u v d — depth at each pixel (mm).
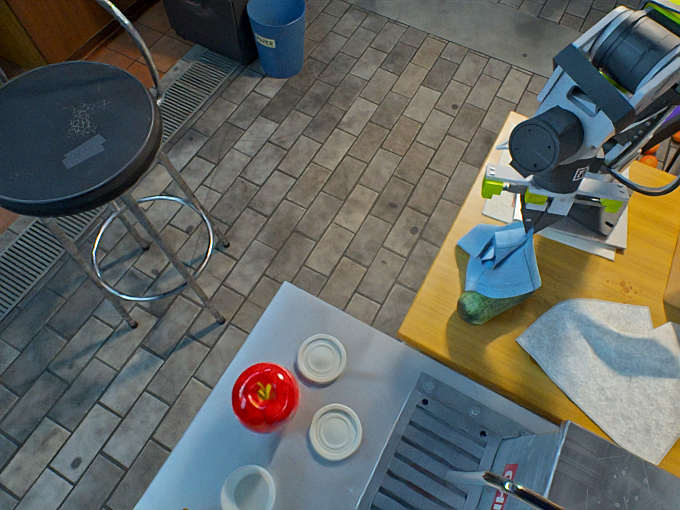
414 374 602
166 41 2099
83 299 1532
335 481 543
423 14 2219
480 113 1941
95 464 1310
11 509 1257
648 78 398
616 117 399
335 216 1700
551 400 677
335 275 1591
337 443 559
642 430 659
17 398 1388
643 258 787
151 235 1019
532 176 546
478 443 563
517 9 2252
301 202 1721
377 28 2170
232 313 1520
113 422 1360
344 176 1780
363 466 551
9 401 1382
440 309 738
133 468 1308
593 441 394
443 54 2097
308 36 2135
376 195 1744
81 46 1963
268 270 1594
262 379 524
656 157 1852
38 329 1483
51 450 1324
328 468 549
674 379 692
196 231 1657
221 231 1660
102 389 1403
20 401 1384
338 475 546
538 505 307
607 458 388
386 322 1516
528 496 309
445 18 2209
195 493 535
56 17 1790
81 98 875
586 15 2245
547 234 803
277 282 1576
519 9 2252
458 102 1967
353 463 552
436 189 1760
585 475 382
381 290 1568
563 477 381
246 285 1565
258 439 562
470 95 1986
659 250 795
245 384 522
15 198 780
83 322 1499
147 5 2213
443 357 705
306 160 1812
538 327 724
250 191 1740
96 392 1398
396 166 1809
